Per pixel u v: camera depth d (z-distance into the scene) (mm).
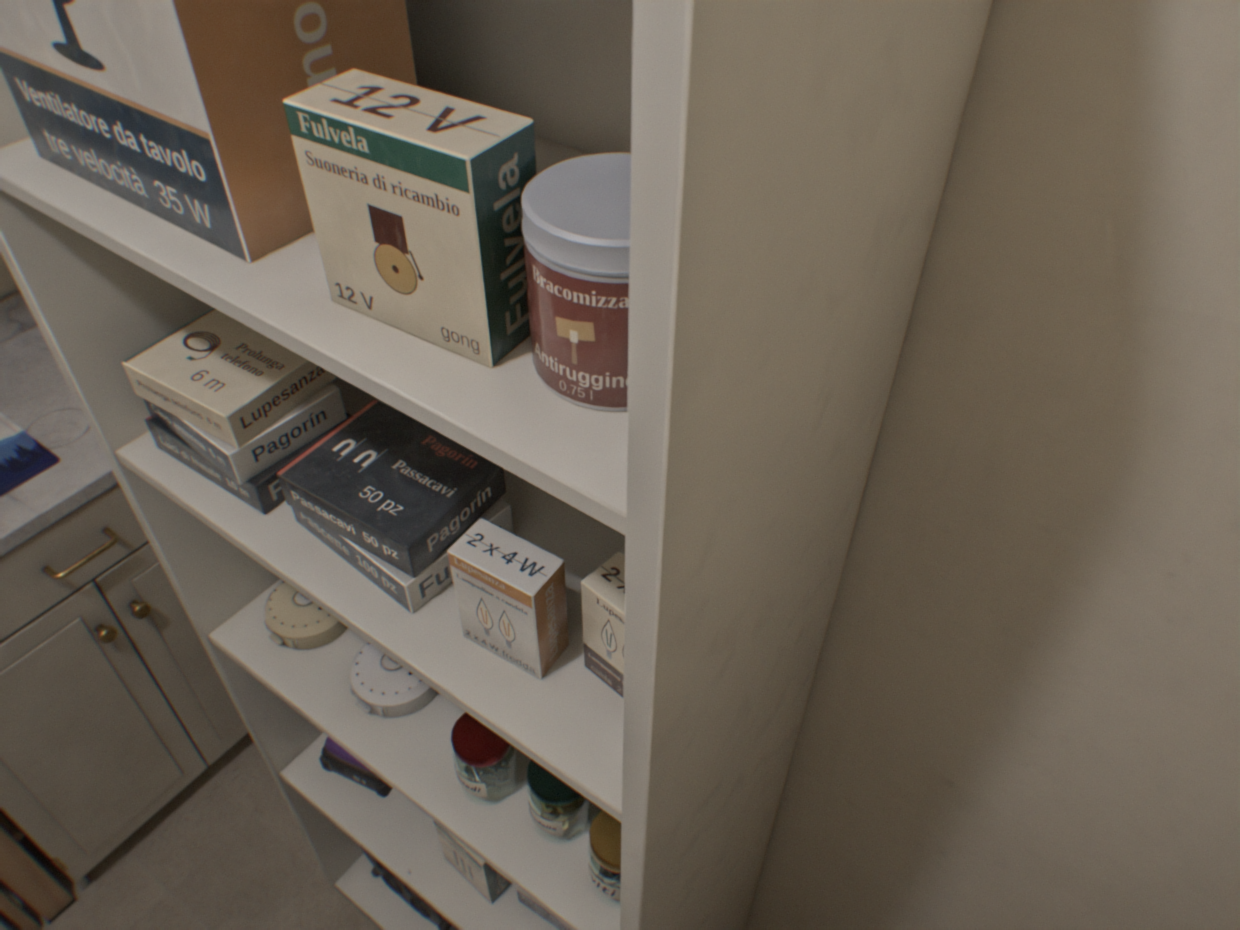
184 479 917
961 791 955
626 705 560
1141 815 817
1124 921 915
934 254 634
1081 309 594
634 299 359
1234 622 654
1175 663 704
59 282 827
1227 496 605
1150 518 648
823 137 397
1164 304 561
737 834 1004
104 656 1544
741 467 492
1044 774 864
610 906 932
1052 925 991
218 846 1834
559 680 755
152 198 647
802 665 894
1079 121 532
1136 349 587
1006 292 618
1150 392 597
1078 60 514
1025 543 726
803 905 1328
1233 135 489
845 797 1096
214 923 1727
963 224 609
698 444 427
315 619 1140
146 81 562
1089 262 574
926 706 911
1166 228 536
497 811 1003
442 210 478
